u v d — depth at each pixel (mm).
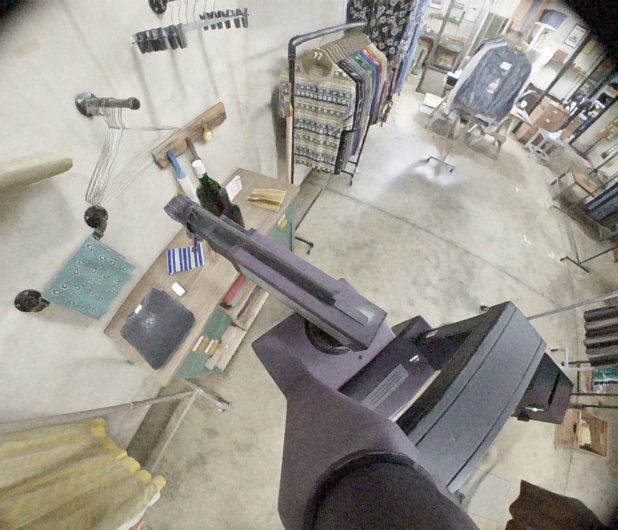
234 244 458
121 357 920
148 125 562
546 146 2562
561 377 880
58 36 236
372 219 1977
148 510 1059
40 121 306
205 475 1178
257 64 797
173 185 793
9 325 409
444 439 205
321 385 268
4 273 365
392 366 476
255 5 576
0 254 343
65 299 491
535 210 2102
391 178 2229
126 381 1015
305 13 812
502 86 1264
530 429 1168
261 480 1171
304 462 97
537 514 527
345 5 1033
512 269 1742
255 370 1461
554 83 1946
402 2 902
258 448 1255
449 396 224
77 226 515
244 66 745
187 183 802
